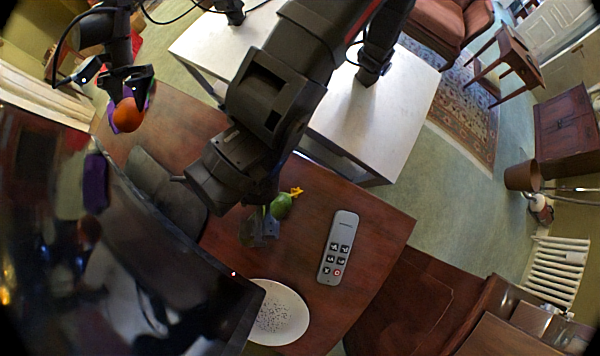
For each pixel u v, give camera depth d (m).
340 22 0.099
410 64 0.476
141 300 0.124
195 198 0.374
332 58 0.126
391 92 0.462
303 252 0.372
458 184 0.994
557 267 0.448
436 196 0.988
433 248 0.946
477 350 0.127
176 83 1.118
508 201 0.963
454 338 0.180
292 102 0.123
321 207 0.384
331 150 0.804
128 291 0.120
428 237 0.956
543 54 0.961
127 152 0.409
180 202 0.373
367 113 0.454
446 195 0.987
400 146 0.442
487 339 0.126
